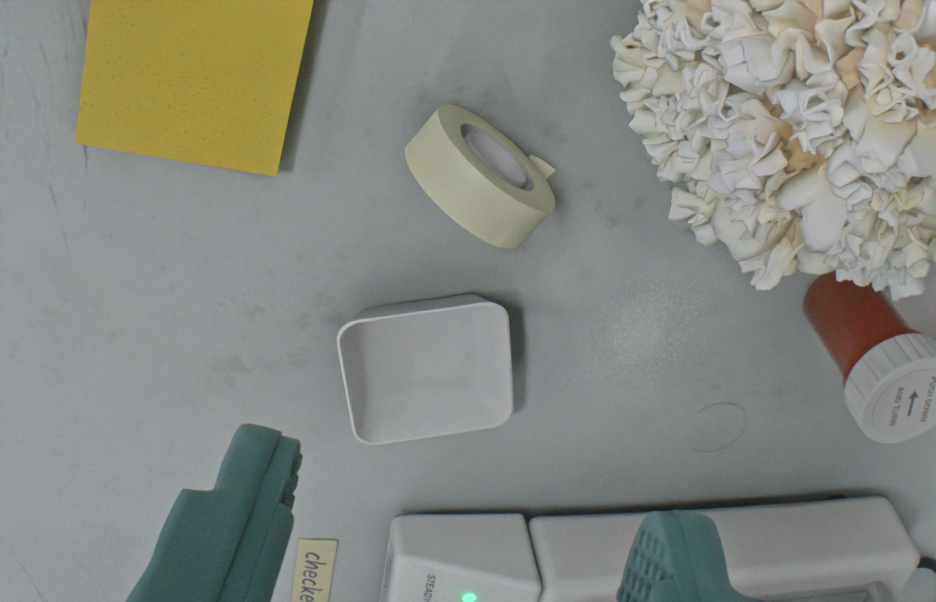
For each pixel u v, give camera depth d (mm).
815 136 277
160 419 455
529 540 479
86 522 480
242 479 152
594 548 477
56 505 473
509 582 456
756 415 499
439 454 483
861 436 517
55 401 445
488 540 475
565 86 406
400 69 395
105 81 371
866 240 315
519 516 491
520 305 450
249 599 127
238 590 128
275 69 377
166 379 446
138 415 453
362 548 507
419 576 463
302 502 487
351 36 387
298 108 397
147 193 405
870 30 287
